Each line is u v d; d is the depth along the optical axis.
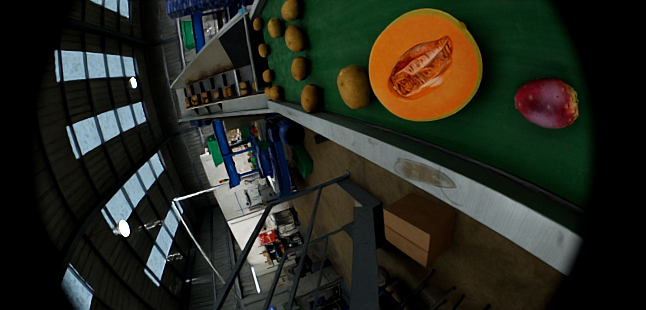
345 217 2.943
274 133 1.159
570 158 0.096
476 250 0.957
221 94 2.256
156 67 8.878
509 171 0.188
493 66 0.175
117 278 3.317
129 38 5.660
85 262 2.287
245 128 4.220
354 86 0.393
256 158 4.786
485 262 0.881
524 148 0.161
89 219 2.833
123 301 2.975
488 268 0.853
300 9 0.573
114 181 4.824
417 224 1.135
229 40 1.758
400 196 1.653
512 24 0.126
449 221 1.084
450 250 1.187
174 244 7.817
